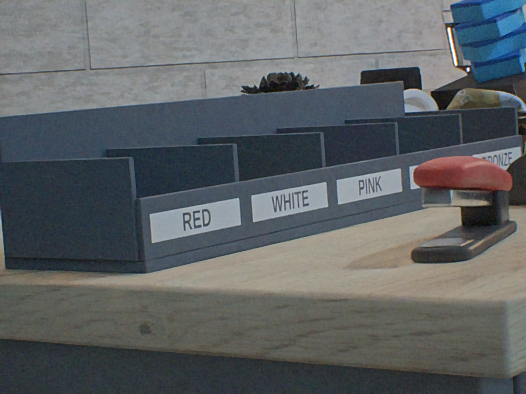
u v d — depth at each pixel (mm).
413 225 1040
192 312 811
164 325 826
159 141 1078
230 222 947
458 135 1211
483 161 881
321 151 1044
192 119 1109
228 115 1146
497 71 1895
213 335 804
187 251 914
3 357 966
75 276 893
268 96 1189
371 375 783
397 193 1119
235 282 815
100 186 893
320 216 1033
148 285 833
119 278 868
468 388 736
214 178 972
